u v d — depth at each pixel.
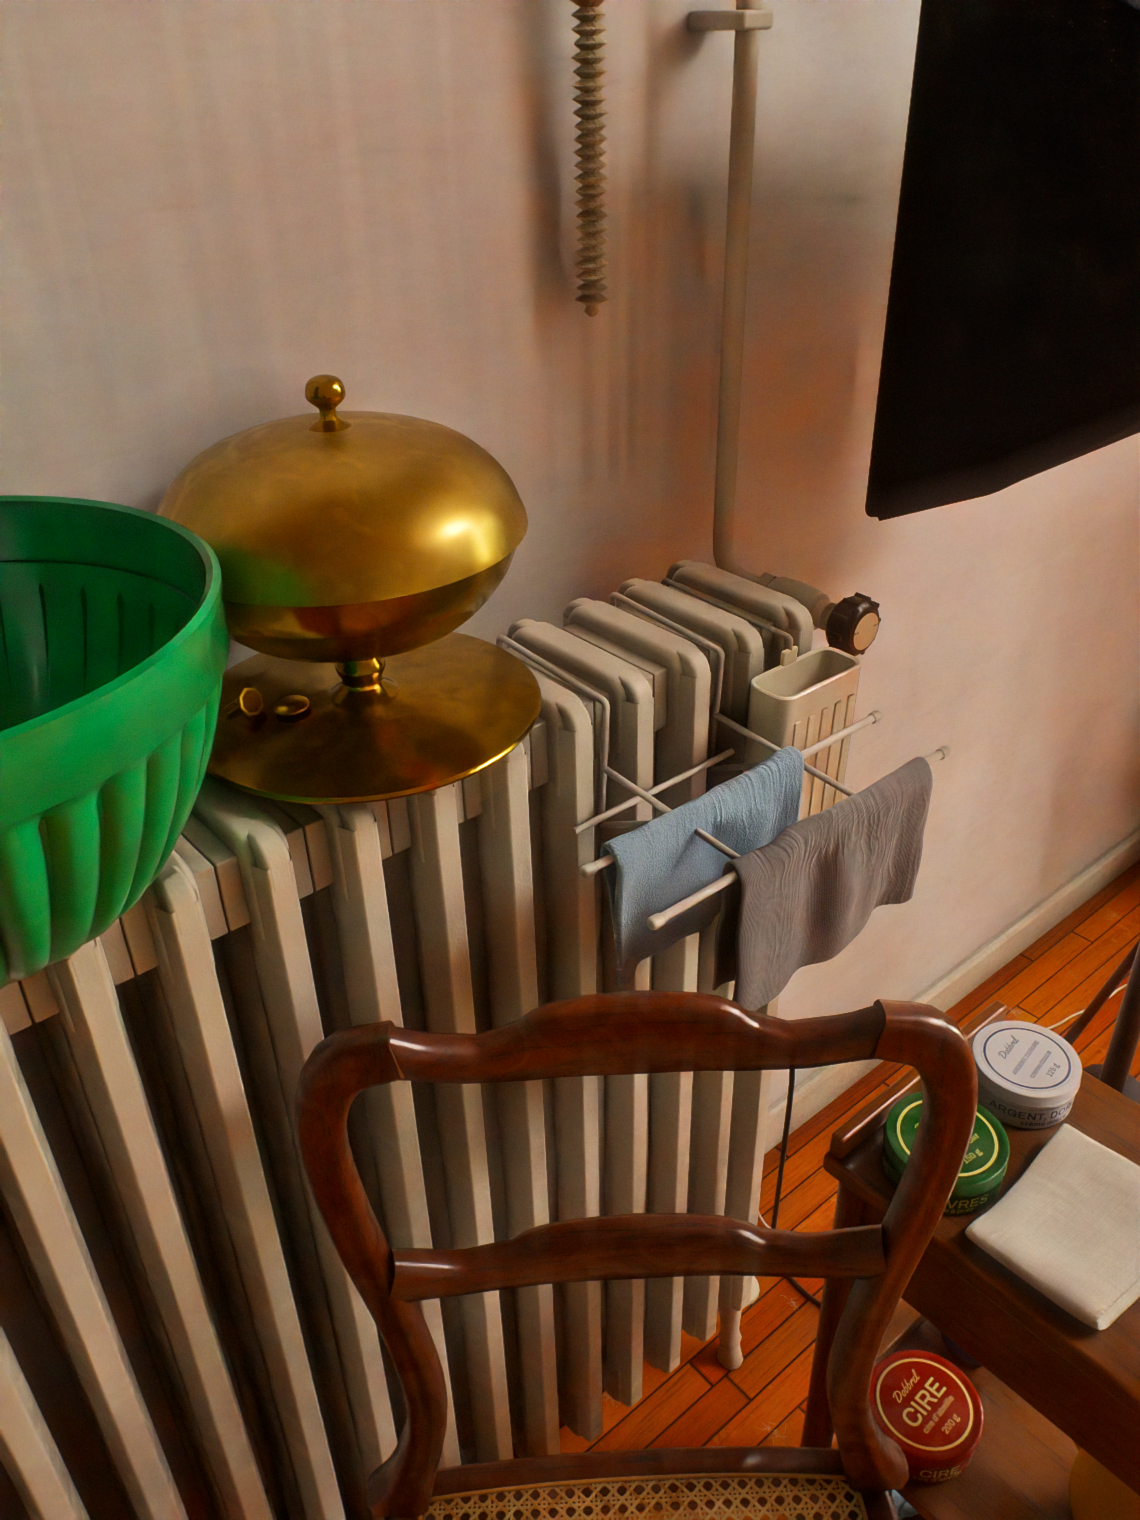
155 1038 0.748
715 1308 1.297
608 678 0.815
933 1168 0.732
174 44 0.652
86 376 0.691
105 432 0.710
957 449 0.895
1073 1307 0.776
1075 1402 0.811
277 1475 1.029
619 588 0.957
